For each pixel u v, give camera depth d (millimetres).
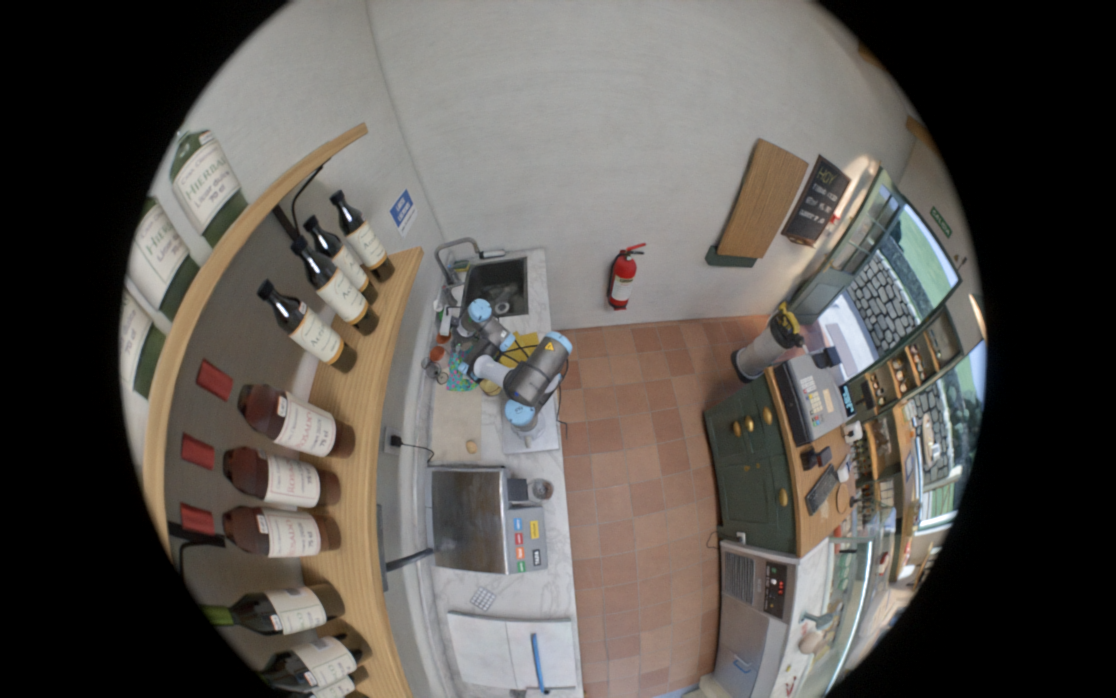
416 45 344
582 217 1226
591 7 288
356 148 452
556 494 789
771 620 414
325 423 267
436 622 505
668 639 876
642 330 2129
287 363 326
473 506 664
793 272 1535
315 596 136
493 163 915
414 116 630
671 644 841
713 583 1069
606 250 1439
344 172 437
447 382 991
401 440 700
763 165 739
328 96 240
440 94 577
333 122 312
